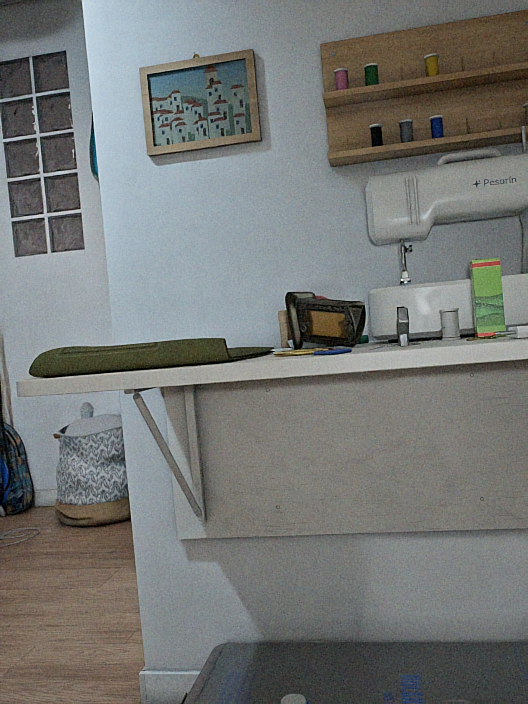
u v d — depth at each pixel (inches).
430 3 50.81
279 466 53.77
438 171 41.85
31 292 134.39
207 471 54.86
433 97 50.65
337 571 53.97
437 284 40.49
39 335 134.48
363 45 51.41
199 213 54.73
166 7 54.48
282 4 52.80
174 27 54.44
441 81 48.41
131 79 55.27
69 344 133.41
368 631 53.73
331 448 52.95
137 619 75.73
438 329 40.52
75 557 100.33
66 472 117.55
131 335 56.23
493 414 50.64
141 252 55.76
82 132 131.00
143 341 56.07
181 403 55.01
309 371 31.91
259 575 55.15
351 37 51.97
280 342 54.00
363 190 52.30
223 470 54.61
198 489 54.12
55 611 80.16
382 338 41.97
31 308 134.54
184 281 55.21
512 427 50.44
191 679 56.14
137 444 56.56
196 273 55.00
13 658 68.73
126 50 55.24
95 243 131.51
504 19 49.52
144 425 56.37
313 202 53.04
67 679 63.33
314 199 53.01
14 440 131.67
